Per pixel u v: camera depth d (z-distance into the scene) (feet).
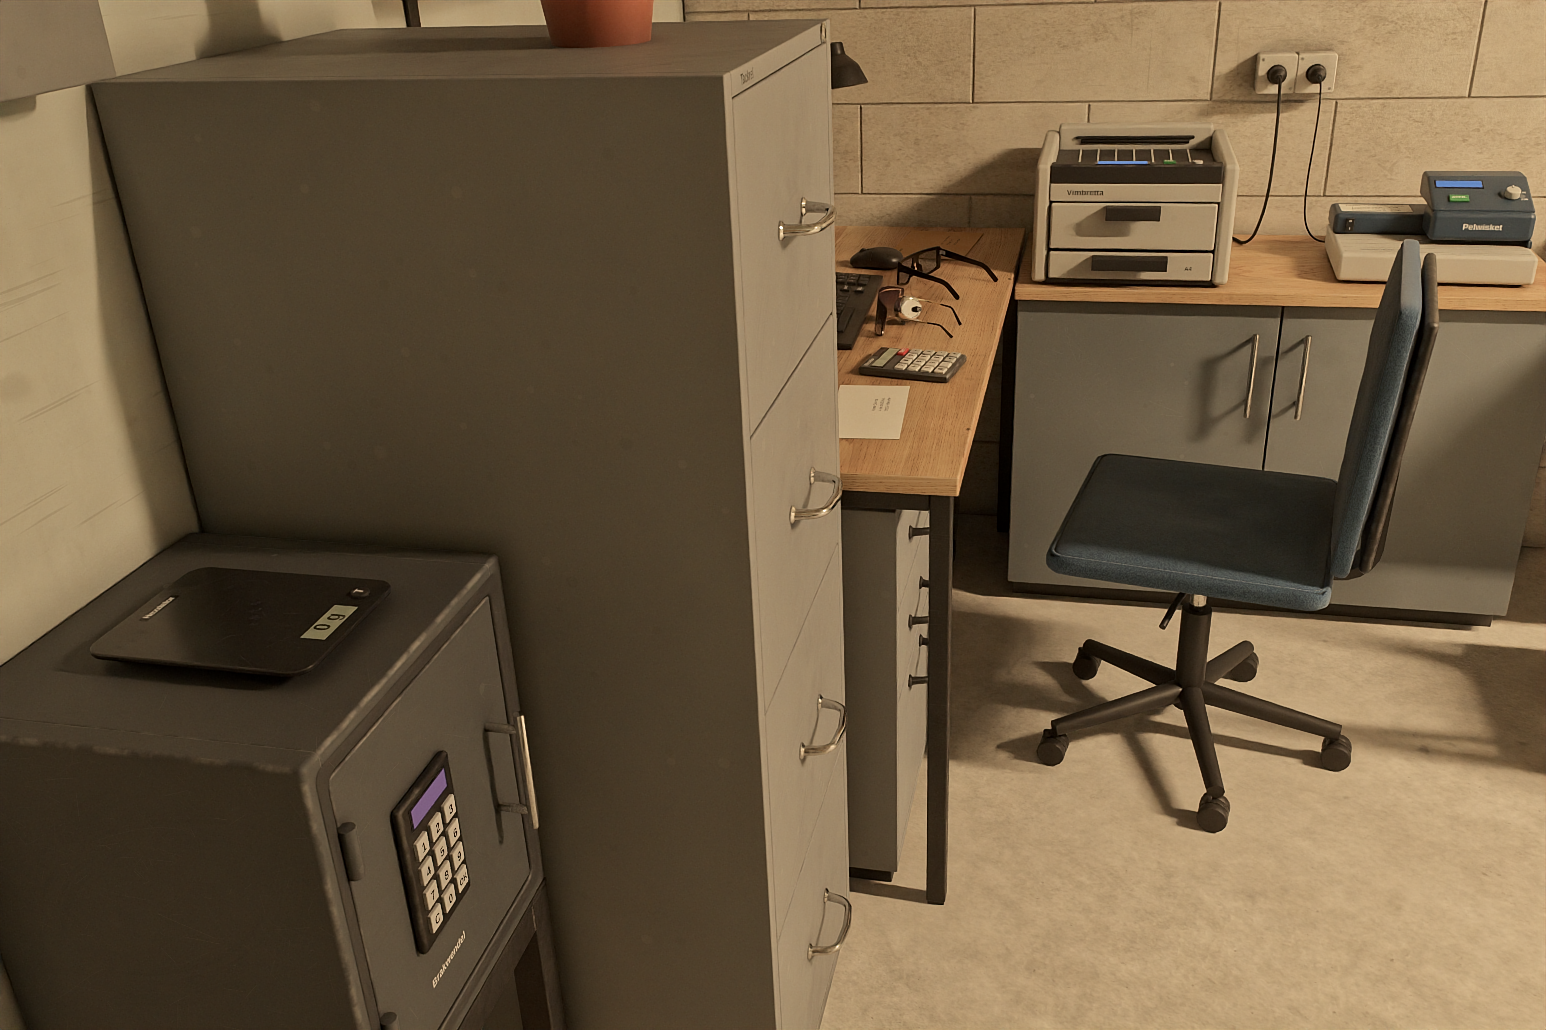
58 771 3.645
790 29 4.781
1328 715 8.374
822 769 5.921
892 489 5.985
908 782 7.332
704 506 4.351
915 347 7.528
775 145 4.376
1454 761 7.903
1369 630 9.264
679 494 4.352
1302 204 9.561
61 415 4.193
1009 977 6.512
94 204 4.276
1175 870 7.151
